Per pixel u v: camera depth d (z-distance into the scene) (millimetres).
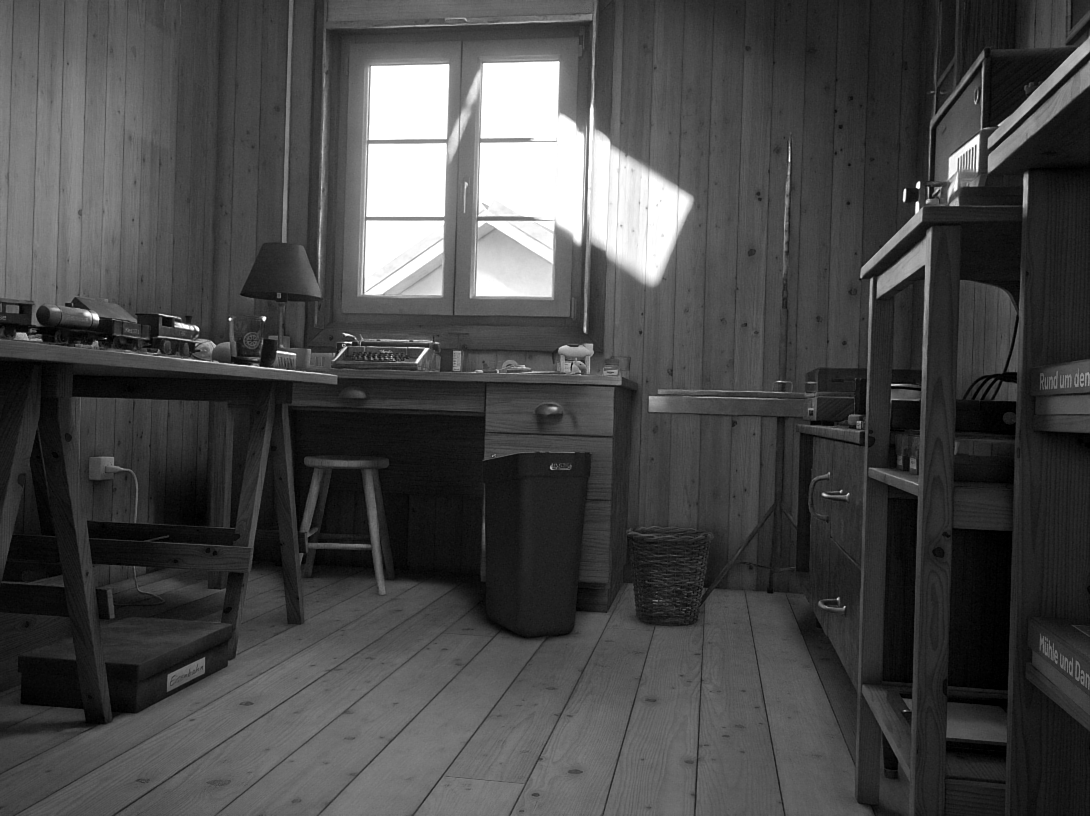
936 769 1221
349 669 2416
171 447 3773
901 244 1373
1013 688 1124
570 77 3810
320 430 3924
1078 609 1113
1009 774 1128
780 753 1912
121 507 3468
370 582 3602
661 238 3747
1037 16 2267
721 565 3701
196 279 3917
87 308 2058
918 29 3602
